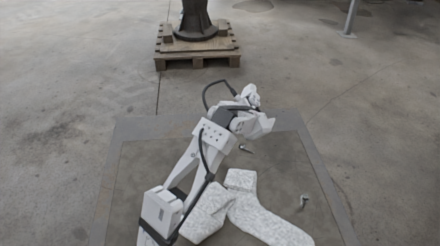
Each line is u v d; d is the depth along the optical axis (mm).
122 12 3356
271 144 829
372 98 2121
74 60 2426
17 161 1520
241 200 669
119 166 745
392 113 1986
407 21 3569
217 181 722
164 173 734
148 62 2412
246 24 3121
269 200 683
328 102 2056
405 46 2921
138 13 3327
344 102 2064
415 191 1457
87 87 2106
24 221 1242
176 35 2451
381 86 2260
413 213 1351
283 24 3170
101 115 1860
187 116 924
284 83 2225
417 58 2713
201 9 2320
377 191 1458
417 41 3058
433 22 3633
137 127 876
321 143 1728
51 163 1524
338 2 3968
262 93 2109
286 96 2092
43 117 1824
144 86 2133
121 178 715
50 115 1842
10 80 2164
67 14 3326
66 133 1715
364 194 1443
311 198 689
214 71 2324
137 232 604
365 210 1367
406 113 1994
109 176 727
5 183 1399
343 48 2770
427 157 1656
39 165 1508
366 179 1520
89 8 3485
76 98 1997
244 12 3420
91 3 3641
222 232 615
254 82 2219
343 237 617
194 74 2280
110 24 3061
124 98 2011
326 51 2695
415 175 1544
